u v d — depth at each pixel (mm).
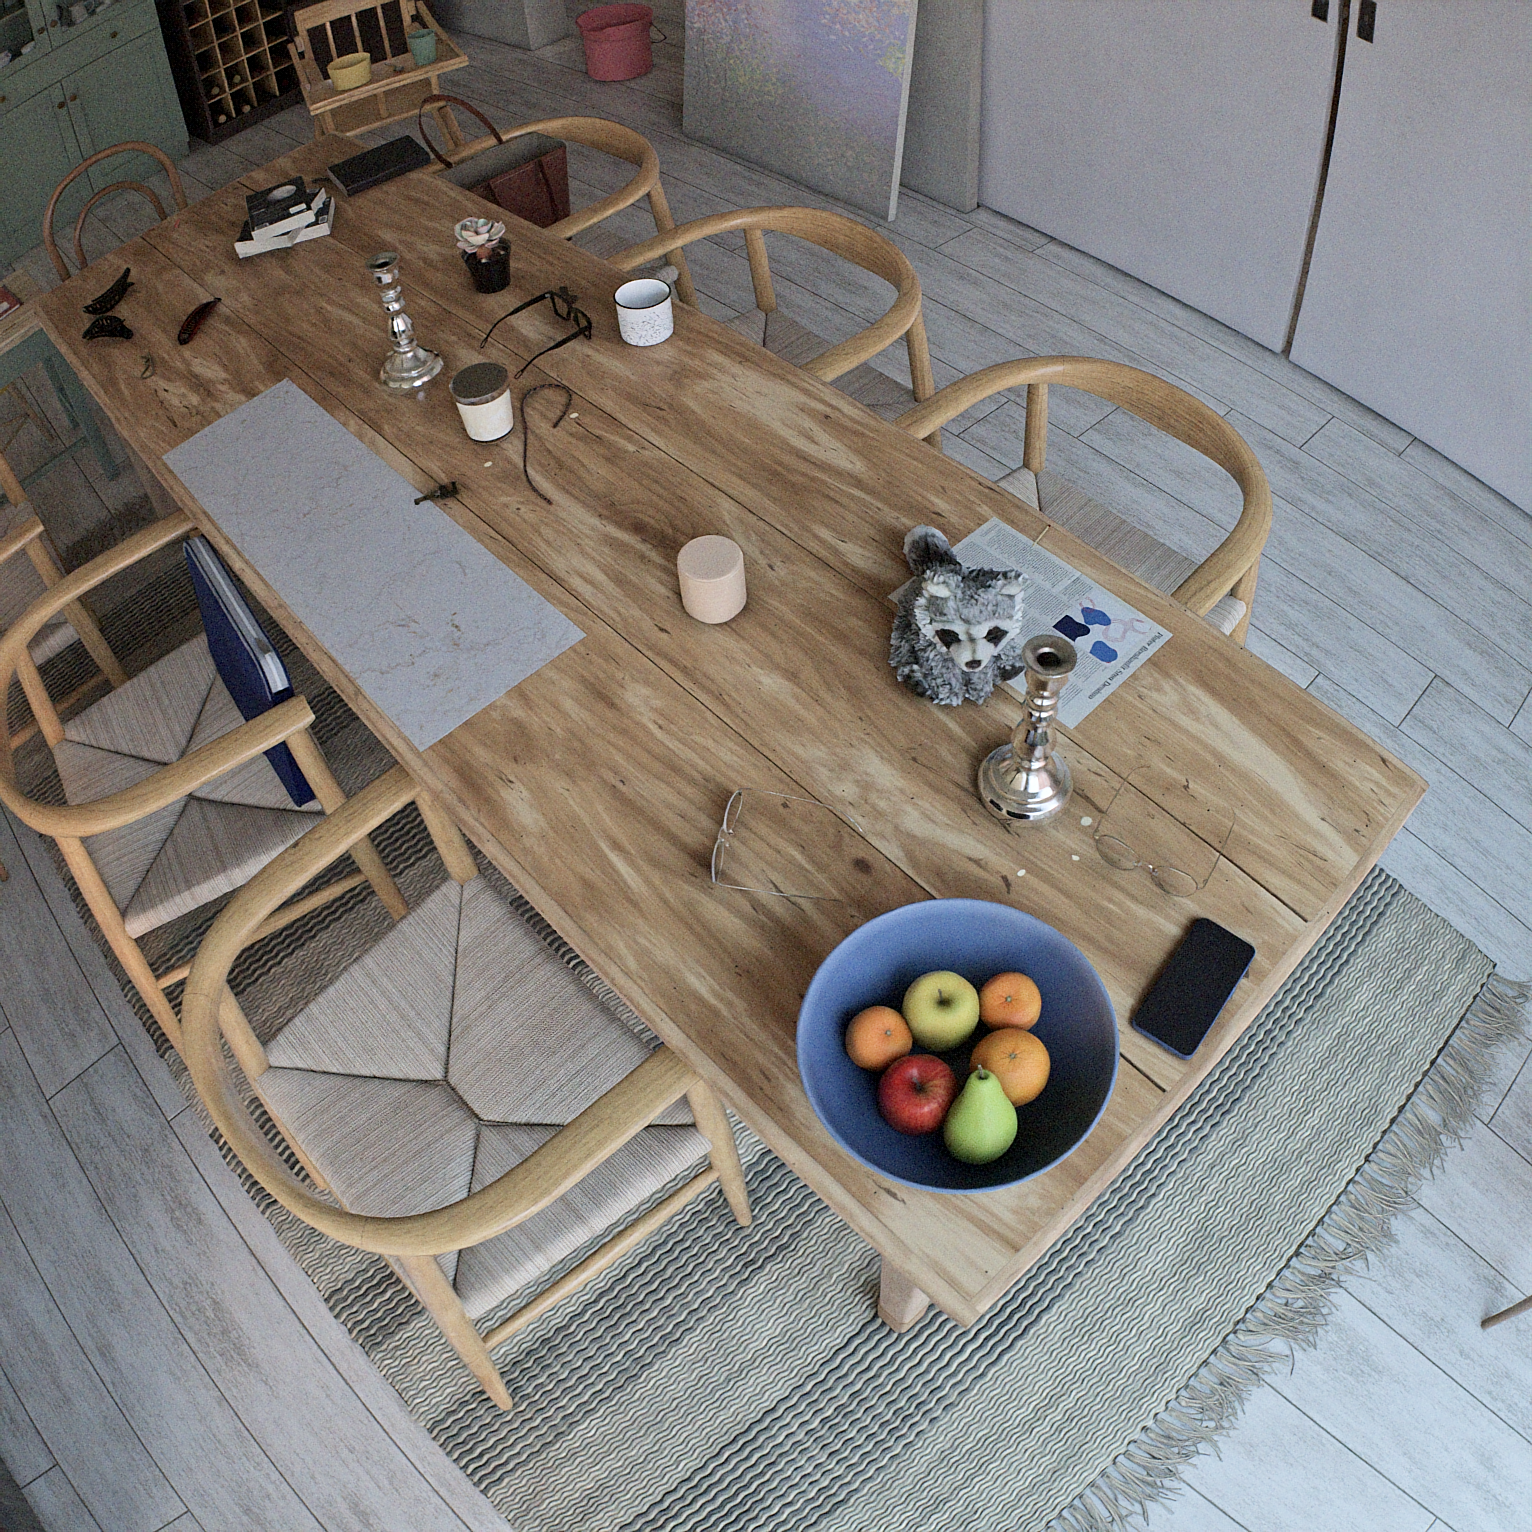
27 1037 2101
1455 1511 1410
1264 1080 1932
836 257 3429
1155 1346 1687
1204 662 1494
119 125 4042
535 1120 1550
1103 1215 1825
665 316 1911
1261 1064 1951
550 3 4538
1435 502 2735
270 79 4428
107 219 4169
